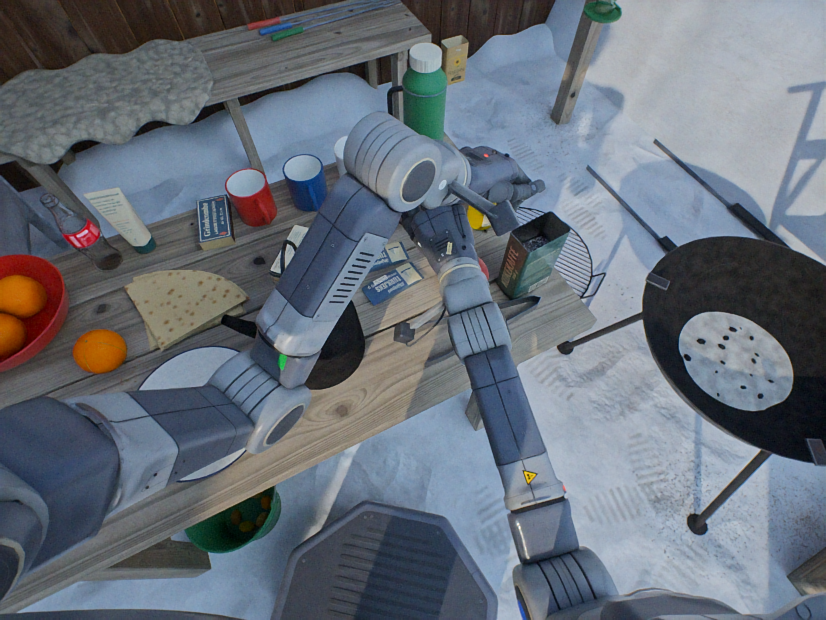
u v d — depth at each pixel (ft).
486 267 2.593
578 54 6.243
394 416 2.344
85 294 2.720
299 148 6.892
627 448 4.611
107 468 0.904
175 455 1.109
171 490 2.157
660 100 6.834
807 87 5.422
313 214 3.051
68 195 5.488
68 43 5.361
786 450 3.209
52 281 2.620
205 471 2.146
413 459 4.549
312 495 4.372
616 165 6.724
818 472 4.497
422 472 4.485
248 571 4.047
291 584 3.298
